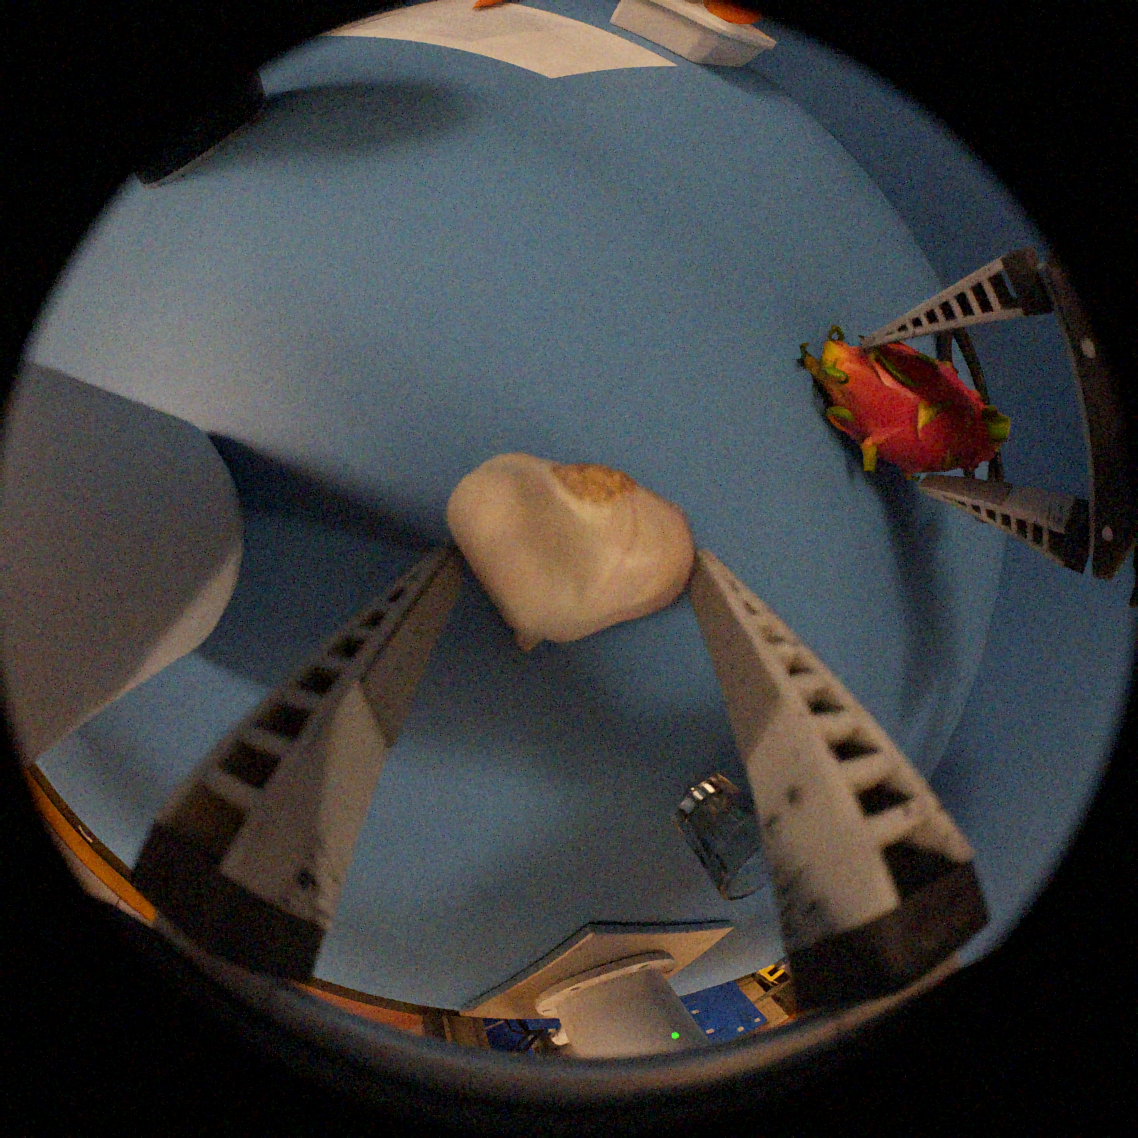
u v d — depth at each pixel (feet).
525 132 0.355
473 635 0.434
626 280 0.441
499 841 0.474
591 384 0.444
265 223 0.269
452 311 0.383
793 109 0.554
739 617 0.249
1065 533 0.165
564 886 0.523
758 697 0.199
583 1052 0.332
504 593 0.279
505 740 0.460
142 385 0.249
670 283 0.461
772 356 0.530
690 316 0.476
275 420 0.336
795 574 0.584
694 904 0.654
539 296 0.411
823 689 0.180
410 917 0.442
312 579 0.372
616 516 0.304
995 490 0.309
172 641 0.203
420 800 0.433
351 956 0.409
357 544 0.385
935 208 0.586
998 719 1.069
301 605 0.370
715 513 0.517
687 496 0.500
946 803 1.104
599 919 0.565
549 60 0.311
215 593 0.265
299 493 0.357
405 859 0.432
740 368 0.510
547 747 0.478
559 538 0.279
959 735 1.286
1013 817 0.609
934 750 1.195
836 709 0.168
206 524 0.237
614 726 0.505
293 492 0.355
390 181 0.317
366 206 0.317
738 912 0.745
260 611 0.353
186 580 0.209
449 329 0.385
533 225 0.392
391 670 0.222
